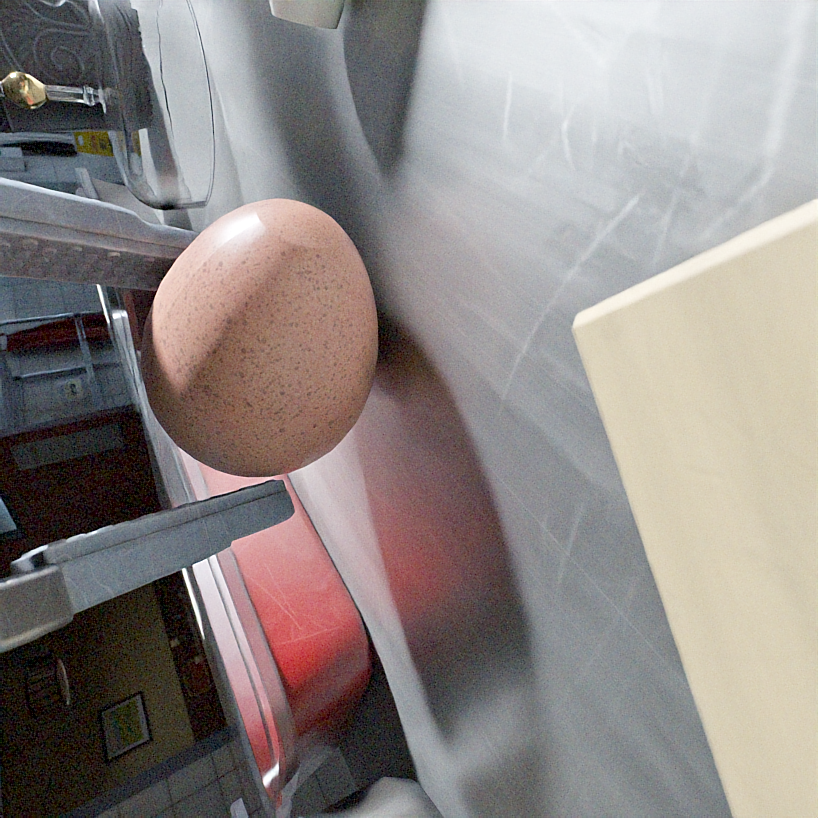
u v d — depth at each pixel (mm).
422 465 135
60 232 103
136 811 1637
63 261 109
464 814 163
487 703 134
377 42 109
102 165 6113
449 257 105
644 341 52
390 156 115
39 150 5956
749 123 55
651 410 53
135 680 5865
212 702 5830
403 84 105
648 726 88
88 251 110
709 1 56
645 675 86
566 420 88
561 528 95
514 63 80
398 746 203
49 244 103
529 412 96
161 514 102
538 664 111
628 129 67
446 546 133
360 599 201
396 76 106
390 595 174
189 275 102
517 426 99
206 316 99
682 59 59
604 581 89
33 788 4965
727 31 55
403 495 148
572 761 108
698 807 82
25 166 5666
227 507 114
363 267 115
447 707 155
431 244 109
